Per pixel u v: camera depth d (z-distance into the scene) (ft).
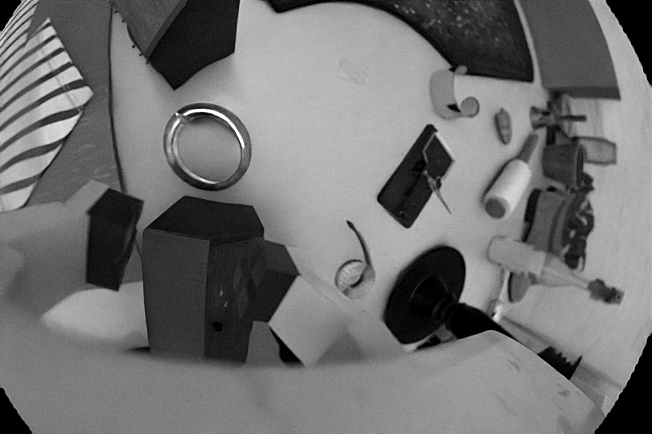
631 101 0.777
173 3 0.271
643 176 0.856
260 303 0.190
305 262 0.219
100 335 0.605
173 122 0.513
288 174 0.734
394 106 0.806
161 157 0.600
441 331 1.199
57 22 0.321
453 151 0.944
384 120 0.804
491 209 0.996
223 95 0.623
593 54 0.644
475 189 1.044
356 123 0.772
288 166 0.729
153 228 0.326
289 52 0.653
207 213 0.500
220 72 0.604
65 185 0.476
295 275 0.190
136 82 0.526
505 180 0.972
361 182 0.821
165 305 0.336
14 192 0.382
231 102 0.635
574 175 1.029
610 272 1.422
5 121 0.311
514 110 1.082
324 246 0.823
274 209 0.741
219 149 0.652
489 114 0.997
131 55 0.498
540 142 1.269
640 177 0.912
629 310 0.973
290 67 0.665
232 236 0.404
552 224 1.221
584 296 1.805
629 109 0.857
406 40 0.769
